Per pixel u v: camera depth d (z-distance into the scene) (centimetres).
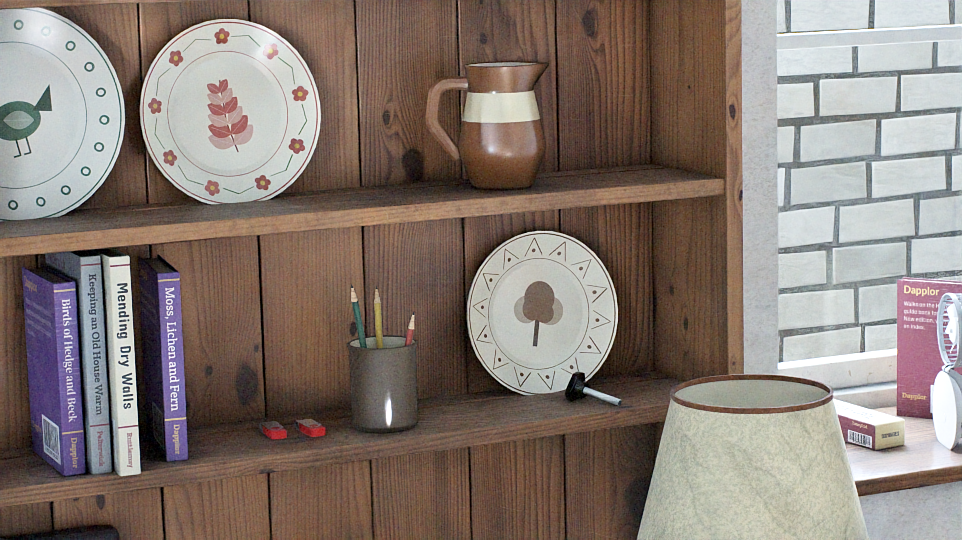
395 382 251.5
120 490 237.1
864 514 303.0
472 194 253.1
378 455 248.8
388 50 261.6
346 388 265.3
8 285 247.1
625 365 280.4
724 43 259.5
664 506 246.0
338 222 243.0
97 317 234.6
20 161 243.6
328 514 266.6
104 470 237.2
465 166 257.3
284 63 254.7
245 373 259.9
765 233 290.5
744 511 240.1
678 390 253.0
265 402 261.8
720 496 241.1
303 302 261.6
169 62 249.2
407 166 264.6
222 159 252.8
